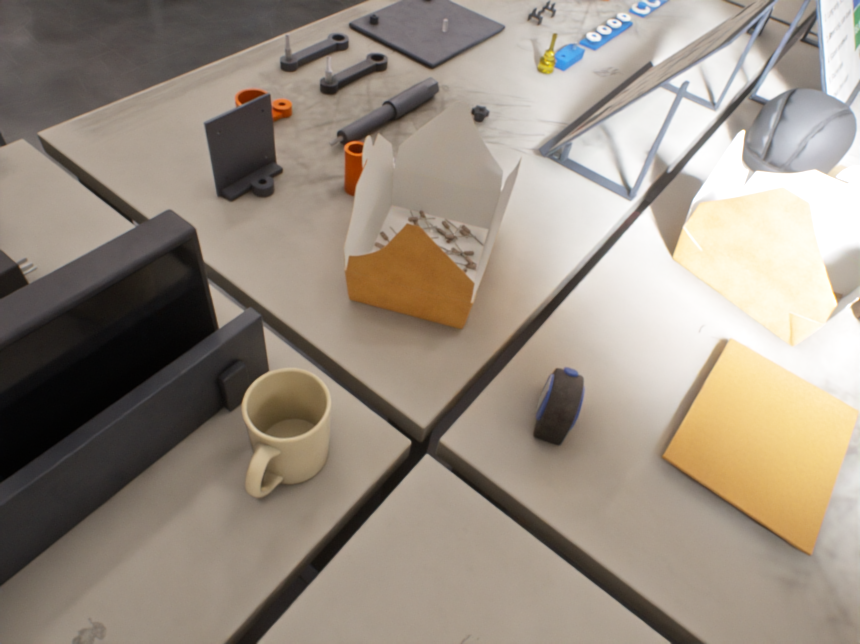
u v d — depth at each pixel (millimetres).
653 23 1431
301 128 1001
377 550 578
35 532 519
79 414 554
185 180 886
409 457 777
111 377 561
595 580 1237
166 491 591
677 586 588
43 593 523
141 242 527
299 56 1118
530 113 1112
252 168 893
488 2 1401
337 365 715
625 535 615
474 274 829
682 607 576
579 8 1438
